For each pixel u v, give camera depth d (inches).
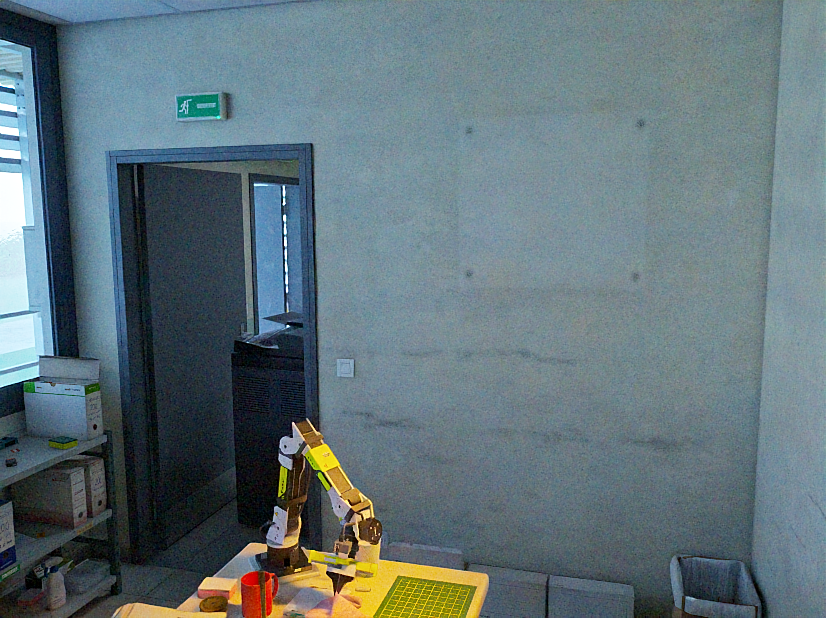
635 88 107.80
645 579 116.92
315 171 123.75
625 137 109.08
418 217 119.71
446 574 83.58
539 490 119.96
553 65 110.64
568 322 115.05
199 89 127.87
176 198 150.38
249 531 159.63
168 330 149.02
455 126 116.04
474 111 114.89
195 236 157.55
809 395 81.35
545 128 112.17
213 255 164.79
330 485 76.90
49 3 120.54
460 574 83.56
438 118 116.64
